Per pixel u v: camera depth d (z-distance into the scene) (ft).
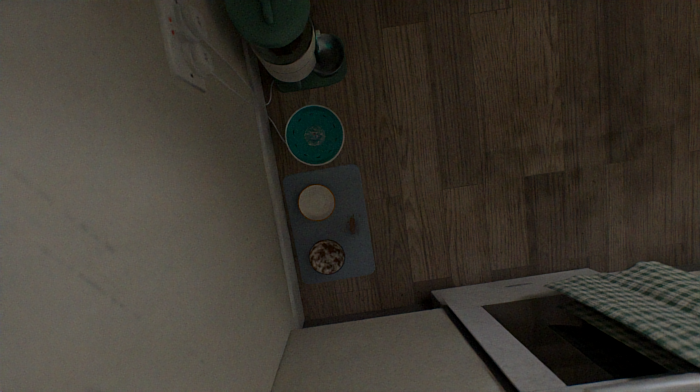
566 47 2.666
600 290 1.896
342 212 2.856
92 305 0.698
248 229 1.854
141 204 0.918
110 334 0.735
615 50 2.673
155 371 0.869
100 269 0.735
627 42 2.664
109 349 0.725
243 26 1.679
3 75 0.581
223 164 1.613
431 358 1.861
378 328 2.311
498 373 1.726
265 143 2.478
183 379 0.992
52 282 0.614
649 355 1.412
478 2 2.608
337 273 2.942
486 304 2.311
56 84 0.692
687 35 2.659
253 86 2.400
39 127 0.636
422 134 2.766
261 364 1.724
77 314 0.658
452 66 2.682
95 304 0.706
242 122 2.064
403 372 1.773
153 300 0.906
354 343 2.156
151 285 0.907
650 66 2.694
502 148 2.789
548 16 2.629
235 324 1.459
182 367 0.996
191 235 1.179
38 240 0.599
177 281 1.041
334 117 2.456
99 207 0.760
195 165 1.300
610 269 2.965
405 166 2.805
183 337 1.027
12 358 0.525
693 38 2.663
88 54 0.800
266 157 2.480
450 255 2.933
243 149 1.996
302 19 1.684
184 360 1.013
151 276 0.913
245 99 2.035
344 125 2.748
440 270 2.954
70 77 0.733
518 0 2.608
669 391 1.152
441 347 1.955
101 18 0.868
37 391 0.557
